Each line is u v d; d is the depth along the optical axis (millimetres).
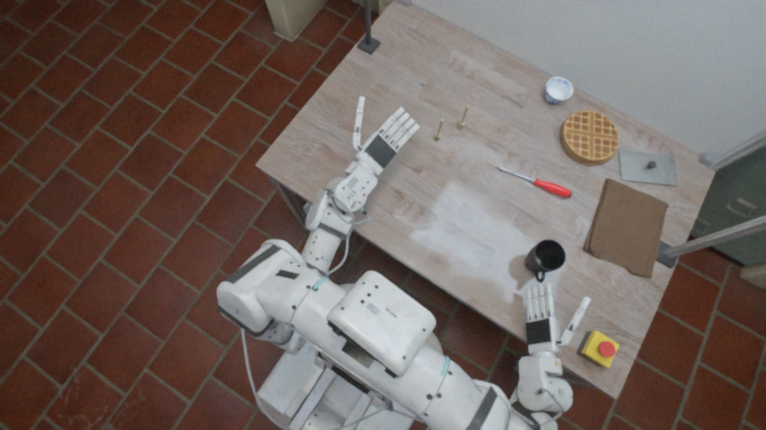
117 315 1816
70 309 1821
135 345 1774
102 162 2047
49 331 1791
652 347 1772
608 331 1064
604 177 1199
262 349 1771
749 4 831
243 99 2160
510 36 1276
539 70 1315
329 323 530
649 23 989
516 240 1140
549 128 1250
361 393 1477
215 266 1884
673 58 1026
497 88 1294
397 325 517
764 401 1700
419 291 1849
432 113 1265
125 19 2330
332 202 938
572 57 1206
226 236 1928
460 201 1176
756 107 1001
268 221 1951
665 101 1143
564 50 1202
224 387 1724
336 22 2318
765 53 888
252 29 2303
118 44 2274
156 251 1905
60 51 2262
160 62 2235
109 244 1917
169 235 1930
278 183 1315
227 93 2172
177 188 2003
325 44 2270
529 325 988
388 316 522
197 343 1778
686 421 1681
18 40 2288
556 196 1181
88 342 1777
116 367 1746
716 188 1528
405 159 1217
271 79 2198
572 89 1228
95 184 2010
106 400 1704
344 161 1215
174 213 1963
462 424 580
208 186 2006
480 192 1184
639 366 1748
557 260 1053
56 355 1760
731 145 1132
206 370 1743
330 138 1238
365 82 1300
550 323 942
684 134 1197
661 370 1742
